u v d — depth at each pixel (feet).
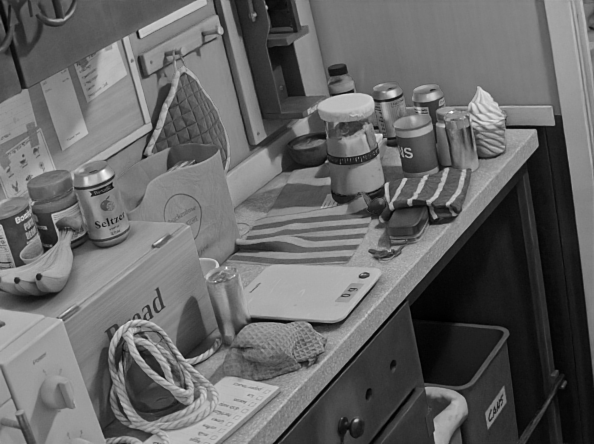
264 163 7.690
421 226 6.369
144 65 6.648
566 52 7.257
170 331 5.585
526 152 7.430
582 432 8.616
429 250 6.268
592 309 8.024
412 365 6.222
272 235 6.874
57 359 4.394
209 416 5.079
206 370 5.538
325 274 6.102
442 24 7.700
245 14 7.315
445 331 8.530
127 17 4.913
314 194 7.320
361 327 5.667
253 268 6.516
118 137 6.492
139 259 5.440
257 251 6.714
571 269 8.023
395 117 7.787
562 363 8.425
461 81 7.824
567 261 8.012
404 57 7.979
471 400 7.730
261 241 6.673
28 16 4.415
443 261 6.645
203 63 7.179
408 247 6.322
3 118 5.736
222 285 5.554
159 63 6.739
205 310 5.817
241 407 5.093
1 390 4.143
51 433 4.370
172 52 6.734
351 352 5.594
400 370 6.106
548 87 7.489
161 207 6.246
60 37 4.573
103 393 5.185
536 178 7.850
